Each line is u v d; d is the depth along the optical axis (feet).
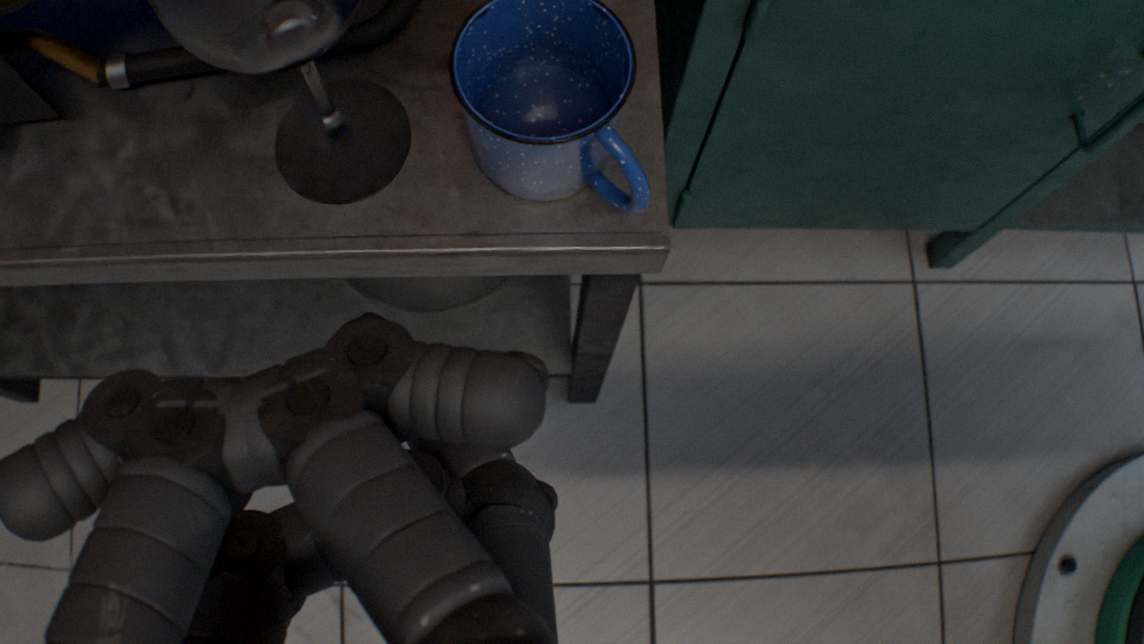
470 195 1.407
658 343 3.390
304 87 1.446
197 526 0.413
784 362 3.393
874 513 3.258
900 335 3.441
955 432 3.350
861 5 1.729
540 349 2.827
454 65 1.196
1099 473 3.292
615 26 1.232
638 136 1.446
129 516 0.396
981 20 1.759
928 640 3.139
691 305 3.433
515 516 0.542
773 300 3.454
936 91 2.065
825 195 2.733
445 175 1.414
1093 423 3.384
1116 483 3.156
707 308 3.433
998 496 3.291
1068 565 3.034
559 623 3.113
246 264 1.386
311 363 0.471
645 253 1.400
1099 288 3.539
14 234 1.359
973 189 2.682
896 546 3.229
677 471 3.270
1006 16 1.737
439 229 1.391
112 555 0.380
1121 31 1.750
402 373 0.469
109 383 0.464
